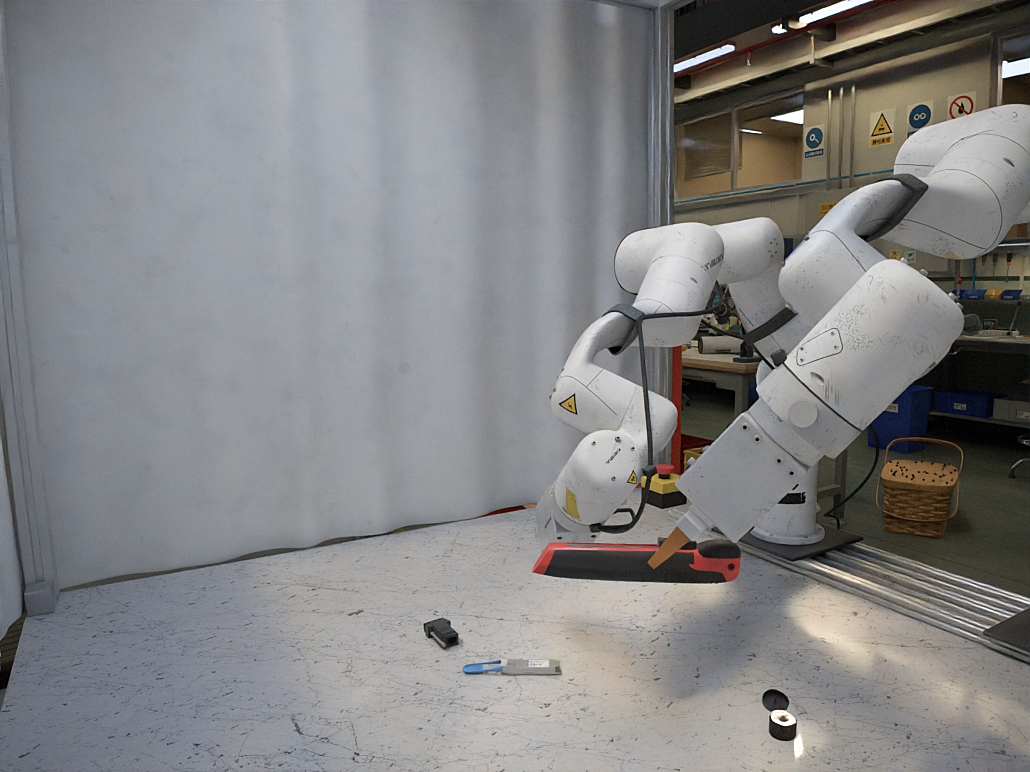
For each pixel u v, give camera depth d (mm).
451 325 1371
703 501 533
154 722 749
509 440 1483
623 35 1488
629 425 776
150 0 1069
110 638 938
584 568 570
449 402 1388
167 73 1093
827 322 498
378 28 1247
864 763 664
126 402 1128
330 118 1233
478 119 1351
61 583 1100
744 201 7340
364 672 853
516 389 1477
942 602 984
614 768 671
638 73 1527
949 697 766
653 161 1529
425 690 813
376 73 1254
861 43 5791
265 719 757
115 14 1053
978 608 940
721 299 891
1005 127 616
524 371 1481
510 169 1411
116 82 1066
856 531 3419
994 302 5320
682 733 722
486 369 1424
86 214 1071
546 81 1421
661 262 889
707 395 7815
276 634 951
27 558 1025
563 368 810
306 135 1214
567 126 1444
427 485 1395
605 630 951
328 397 1293
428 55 1296
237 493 1228
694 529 523
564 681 827
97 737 721
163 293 1129
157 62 1085
